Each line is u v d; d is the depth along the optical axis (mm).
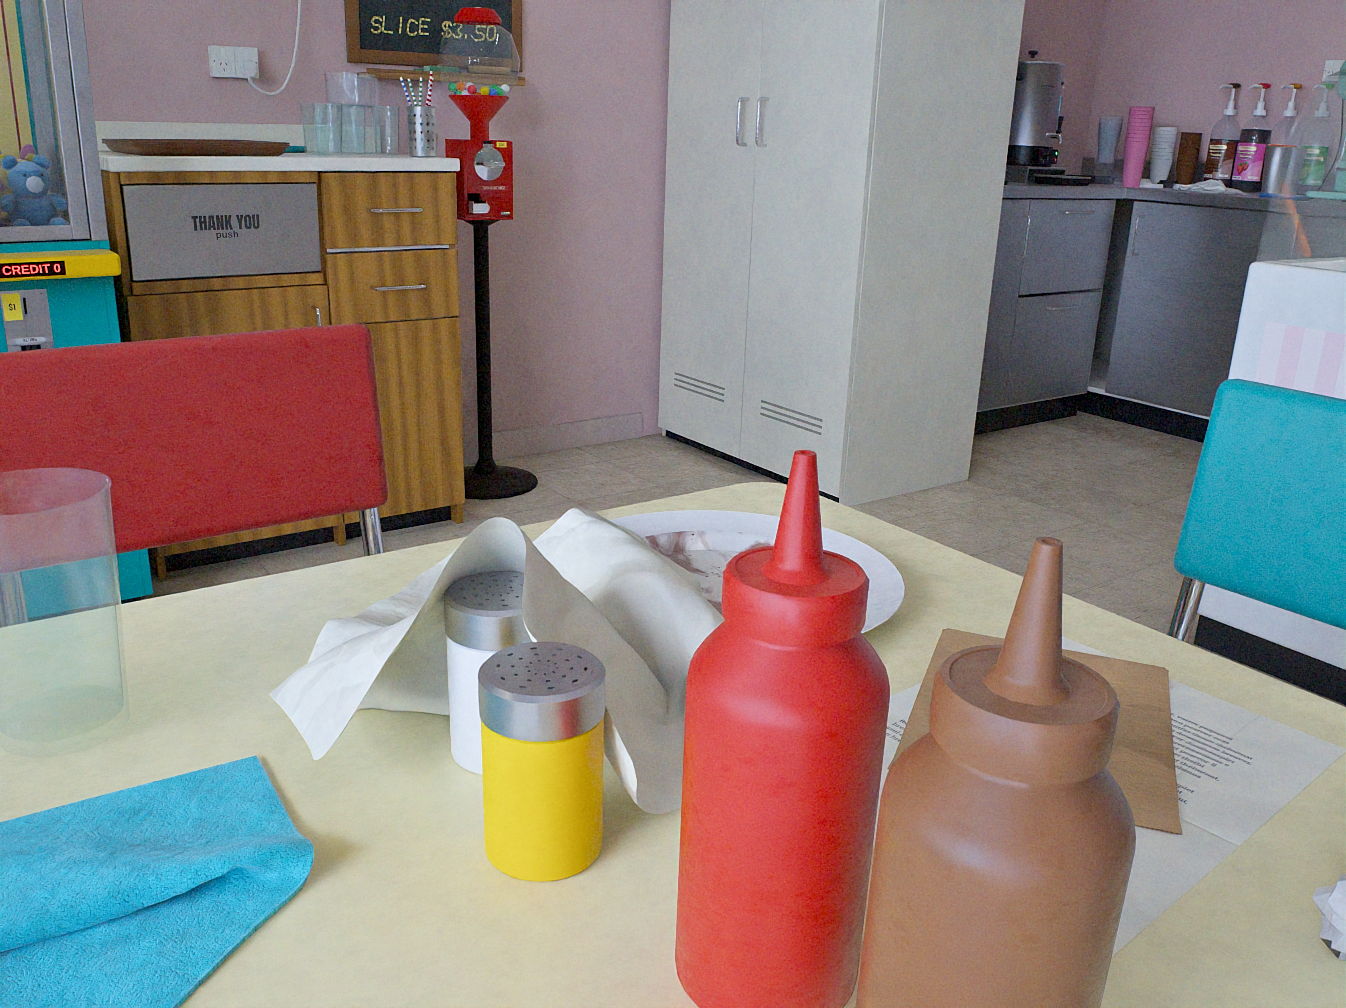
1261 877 437
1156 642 648
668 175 3565
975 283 3243
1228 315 3830
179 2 2635
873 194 2899
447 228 2666
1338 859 449
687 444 3769
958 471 3451
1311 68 4023
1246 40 4200
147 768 486
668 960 384
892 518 3103
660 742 513
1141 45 4556
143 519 980
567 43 3267
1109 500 3331
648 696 524
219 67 2701
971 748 255
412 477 2802
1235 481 965
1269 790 497
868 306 3007
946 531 3014
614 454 3626
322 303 2538
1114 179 4438
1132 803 483
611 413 3751
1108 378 4265
